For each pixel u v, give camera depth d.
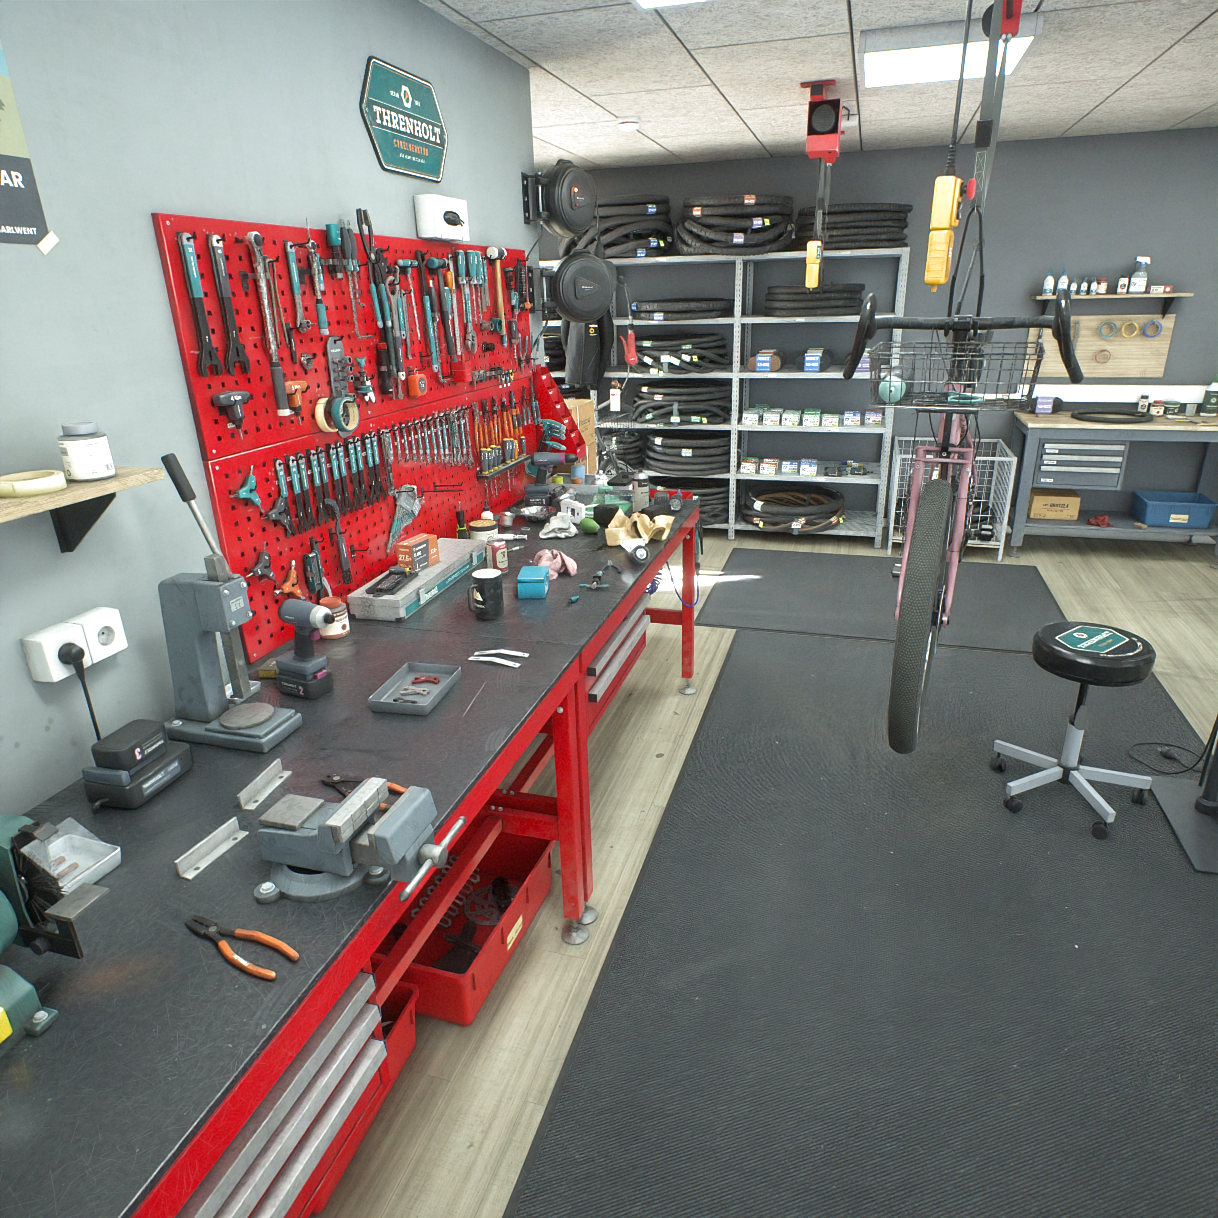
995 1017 2.085
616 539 2.892
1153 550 5.652
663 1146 1.791
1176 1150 1.756
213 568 1.562
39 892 1.071
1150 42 3.156
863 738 3.385
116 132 1.562
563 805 2.206
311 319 2.124
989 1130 1.807
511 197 3.255
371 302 2.372
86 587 1.580
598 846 2.778
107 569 1.622
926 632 1.814
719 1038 2.046
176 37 1.675
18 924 1.075
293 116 2.024
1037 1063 1.959
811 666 4.039
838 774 3.140
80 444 1.381
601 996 2.177
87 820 1.437
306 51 2.049
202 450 1.823
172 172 1.693
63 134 1.462
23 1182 0.845
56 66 1.440
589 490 3.656
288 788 1.516
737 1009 2.127
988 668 3.971
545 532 3.016
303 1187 1.198
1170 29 2.997
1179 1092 1.881
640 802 3.011
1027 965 2.241
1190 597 4.805
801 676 3.938
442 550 2.679
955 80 3.669
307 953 1.132
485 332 3.092
